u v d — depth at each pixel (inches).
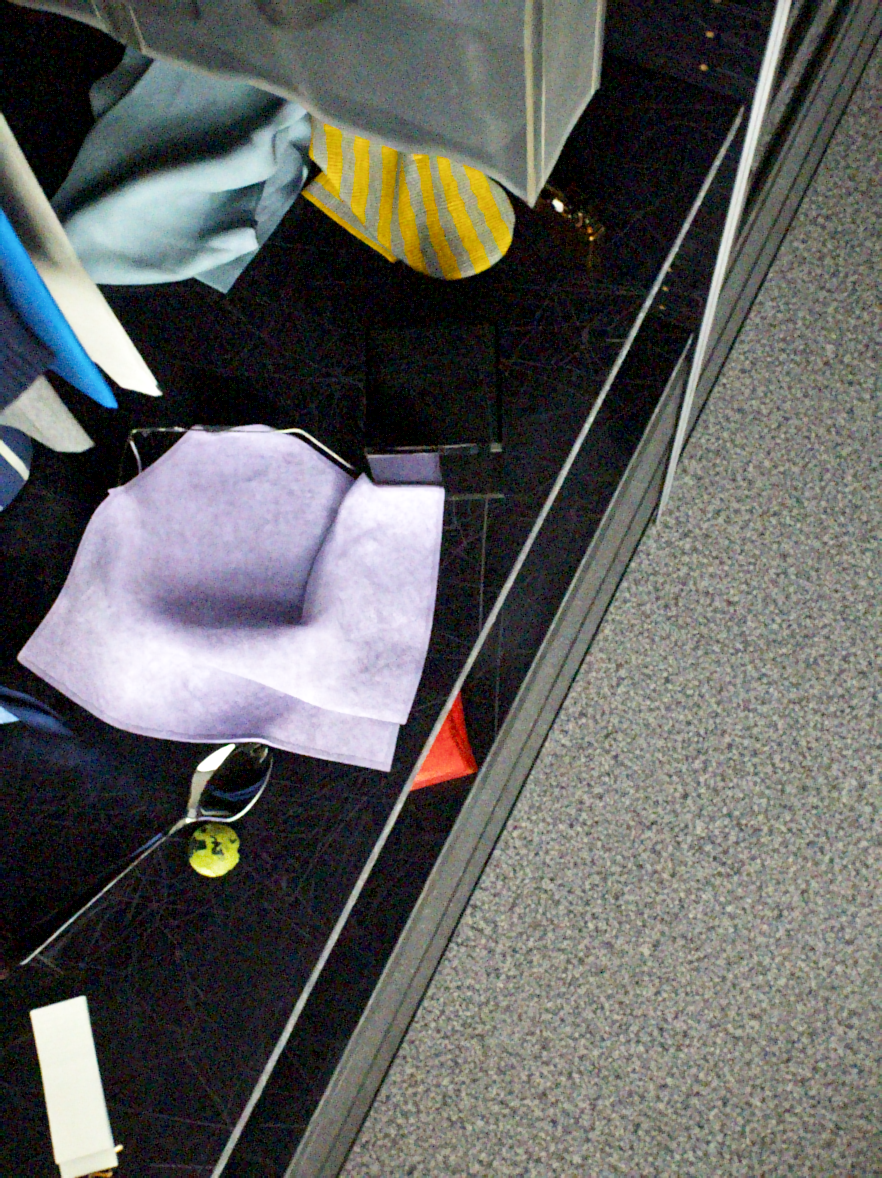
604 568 53.67
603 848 62.82
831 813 62.37
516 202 36.09
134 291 36.34
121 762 32.82
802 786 62.82
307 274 36.03
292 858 31.83
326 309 35.70
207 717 32.84
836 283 69.60
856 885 61.41
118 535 32.80
